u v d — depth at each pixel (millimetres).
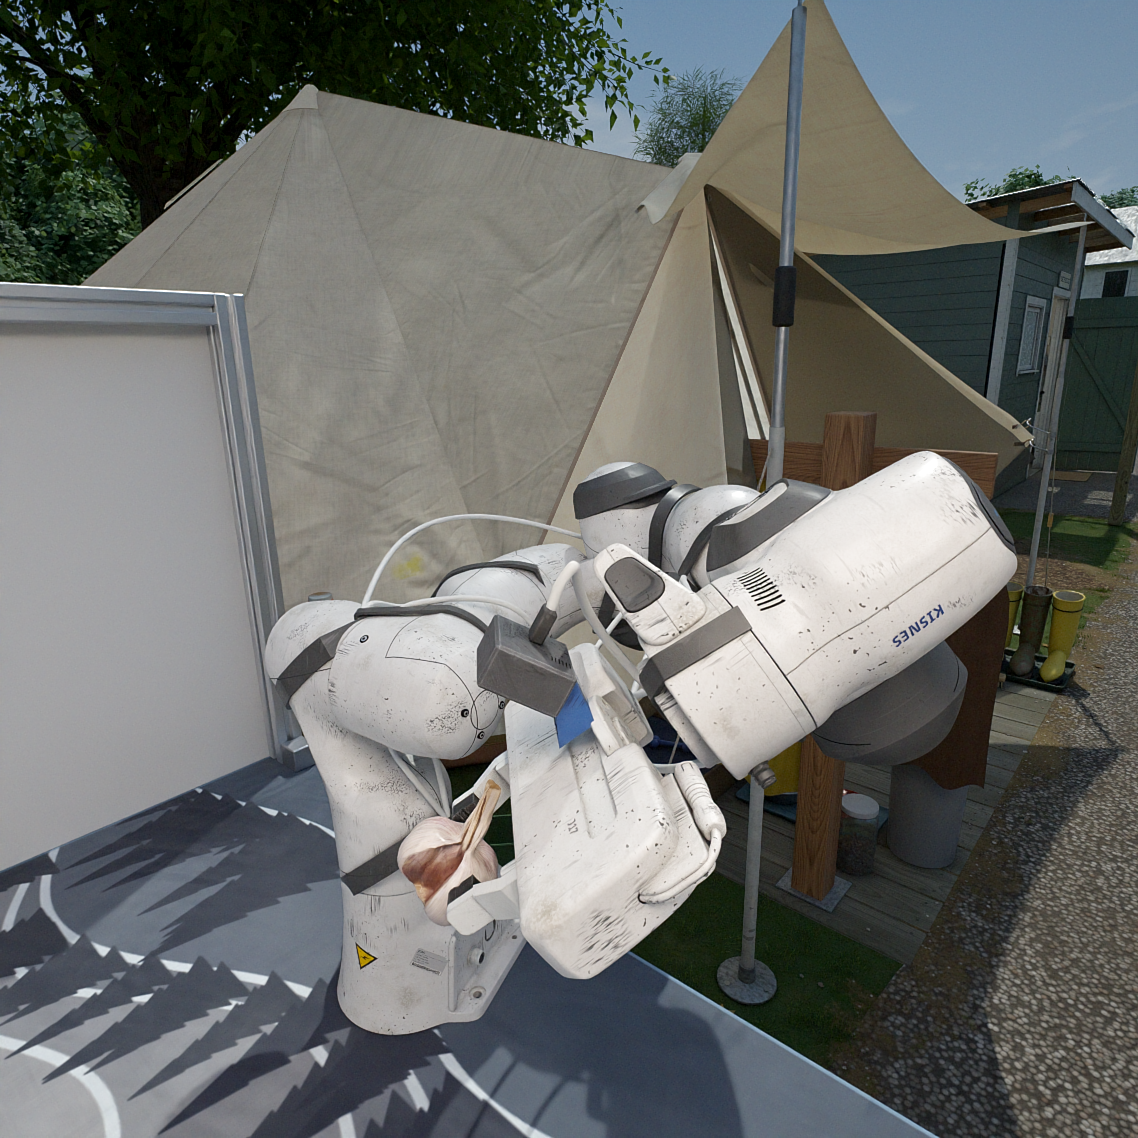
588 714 357
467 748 587
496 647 332
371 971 679
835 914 1947
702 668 335
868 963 1792
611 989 726
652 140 22017
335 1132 595
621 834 297
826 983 1738
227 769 1124
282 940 796
